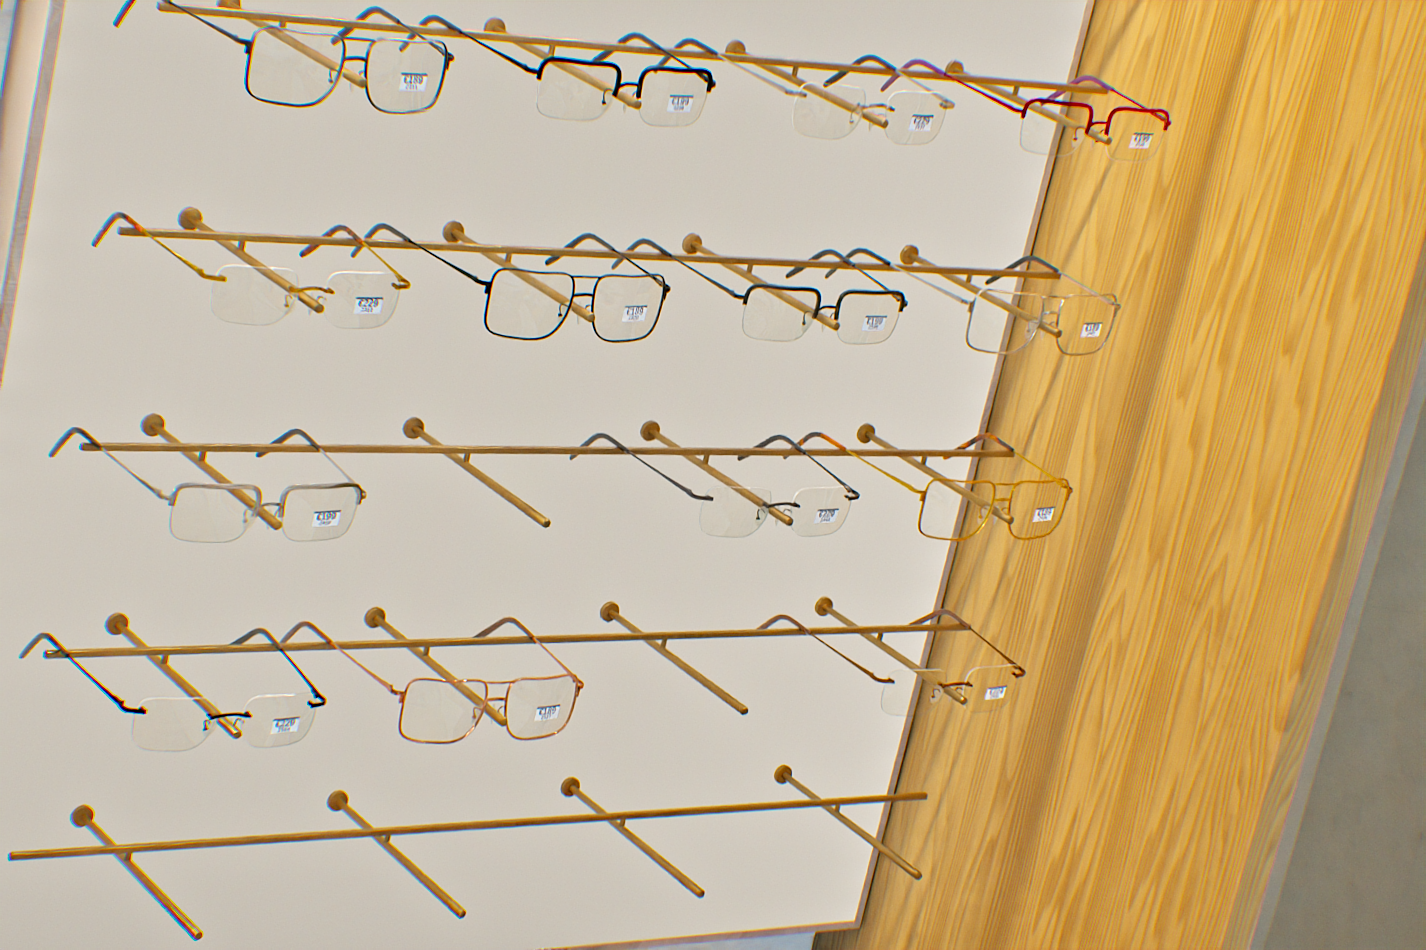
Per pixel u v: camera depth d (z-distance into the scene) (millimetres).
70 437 2198
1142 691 2497
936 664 2678
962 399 2605
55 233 2140
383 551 2363
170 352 2215
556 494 2427
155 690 2302
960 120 2506
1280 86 2389
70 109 2115
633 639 2418
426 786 2458
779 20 2385
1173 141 2472
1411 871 3001
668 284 2414
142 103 2141
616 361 2414
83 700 2274
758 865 2664
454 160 2281
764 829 2654
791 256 2466
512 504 2239
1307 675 2382
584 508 2445
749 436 2504
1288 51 2383
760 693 2601
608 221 2367
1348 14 2339
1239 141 2420
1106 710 2527
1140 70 2499
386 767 2432
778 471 2532
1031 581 2592
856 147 2462
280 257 2235
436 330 2322
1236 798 2422
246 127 2187
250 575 2311
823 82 2425
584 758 2529
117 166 2147
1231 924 2434
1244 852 2416
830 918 2728
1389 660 3021
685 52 2262
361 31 2207
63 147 2122
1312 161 2365
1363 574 3029
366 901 2466
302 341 2267
